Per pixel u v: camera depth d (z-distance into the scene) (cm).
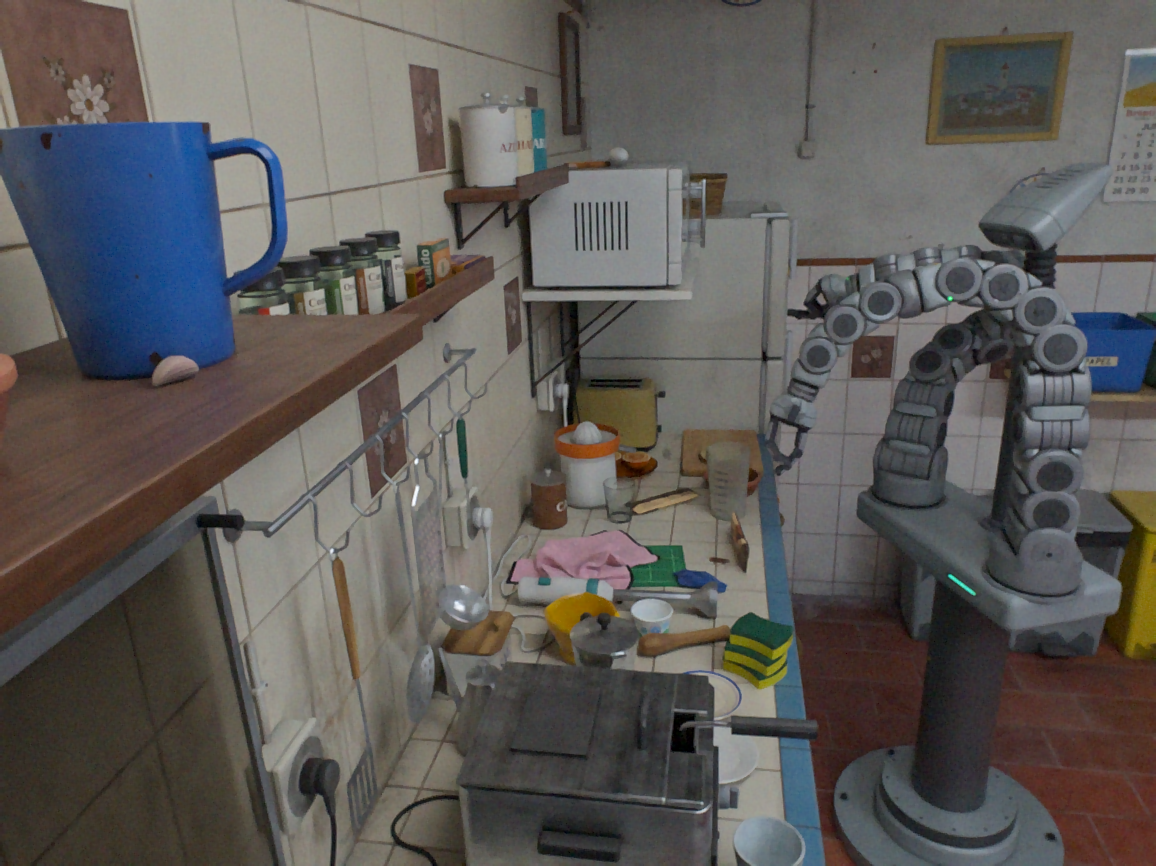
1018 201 168.8
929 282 158.2
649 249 187.2
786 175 283.8
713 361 249.5
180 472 35.5
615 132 288.6
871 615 317.7
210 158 48.8
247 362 51.3
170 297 47.7
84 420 41.5
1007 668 284.1
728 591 167.5
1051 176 170.9
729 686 137.0
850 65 269.7
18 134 44.1
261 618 87.6
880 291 160.2
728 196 289.2
